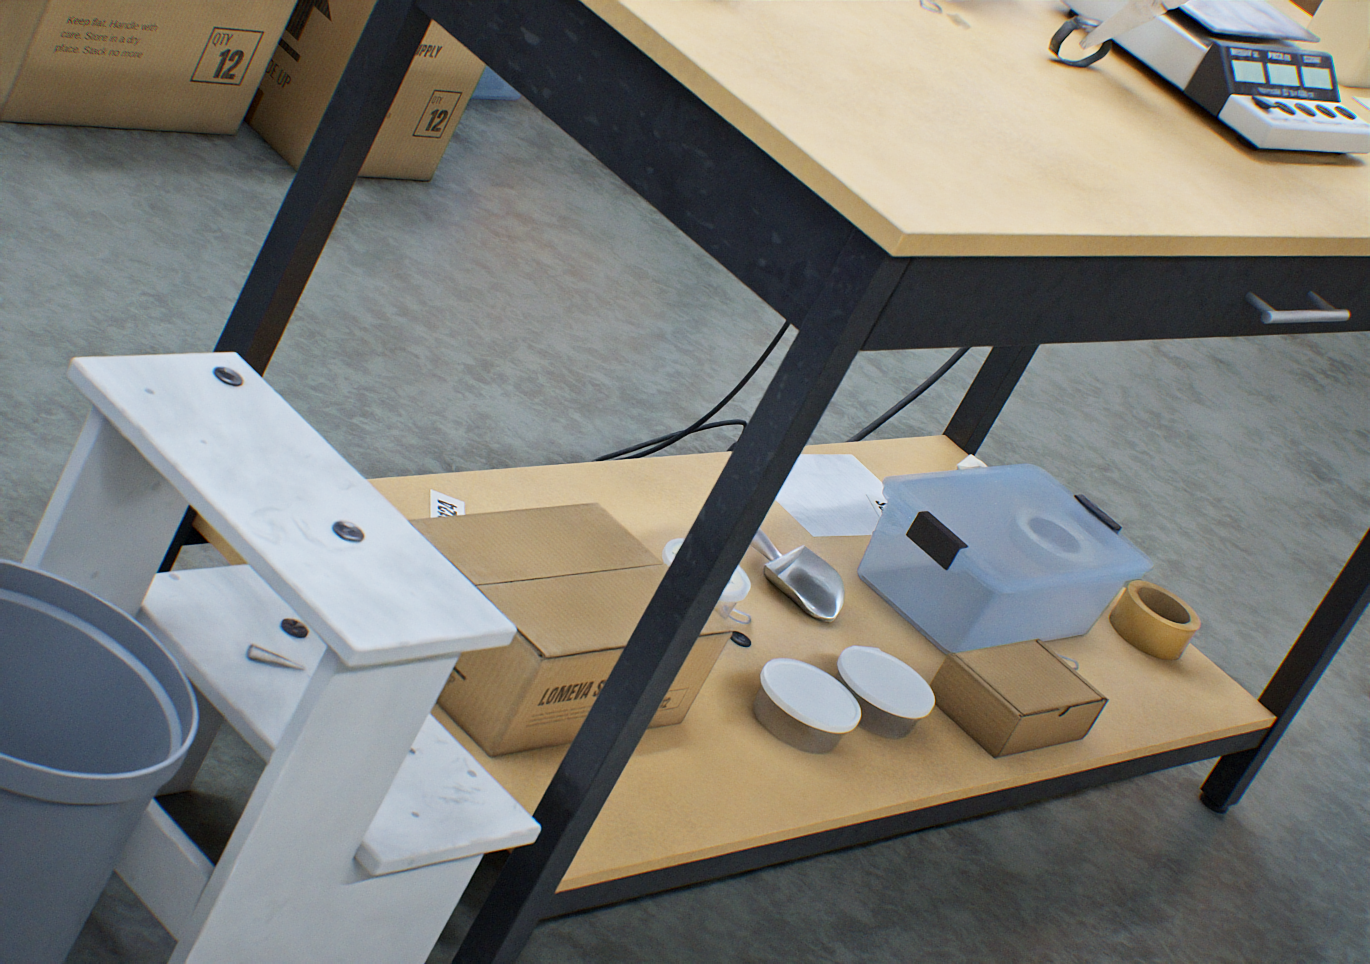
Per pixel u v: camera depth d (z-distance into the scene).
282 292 3.226
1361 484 5.576
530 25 3.005
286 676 2.990
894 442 4.357
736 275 2.872
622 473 3.896
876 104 2.997
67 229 4.149
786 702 3.492
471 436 4.175
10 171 4.216
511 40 3.020
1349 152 3.588
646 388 4.552
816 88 2.955
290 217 3.199
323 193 3.175
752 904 3.525
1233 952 3.932
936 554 3.844
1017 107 3.197
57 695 2.729
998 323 2.983
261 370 3.281
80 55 4.348
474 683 3.220
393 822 2.867
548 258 4.786
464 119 5.105
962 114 3.093
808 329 2.821
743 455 2.870
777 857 3.387
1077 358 5.459
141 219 4.273
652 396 4.538
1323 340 6.169
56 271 4.037
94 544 2.876
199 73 4.518
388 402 4.149
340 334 4.253
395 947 2.980
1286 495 5.361
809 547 3.959
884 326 2.843
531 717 3.220
